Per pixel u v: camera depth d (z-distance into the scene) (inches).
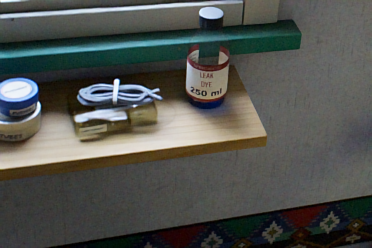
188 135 41.88
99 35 43.71
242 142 42.33
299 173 55.19
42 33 42.45
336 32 49.84
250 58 48.60
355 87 52.80
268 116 51.52
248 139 42.36
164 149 40.77
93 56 42.73
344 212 58.92
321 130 53.78
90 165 39.68
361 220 60.05
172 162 50.76
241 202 54.73
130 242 53.12
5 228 48.94
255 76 49.45
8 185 47.35
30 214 49.04
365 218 60.09
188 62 42.96
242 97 45.43
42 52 41.76
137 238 53.15
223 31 45.83
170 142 41.21
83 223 50.87
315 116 52.93
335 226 59.39
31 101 39.69
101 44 43.10
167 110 43.53
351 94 53.01
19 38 42.14
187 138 41.66
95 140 40.63
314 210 57.68
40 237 50.25
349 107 53.56
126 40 43.75
